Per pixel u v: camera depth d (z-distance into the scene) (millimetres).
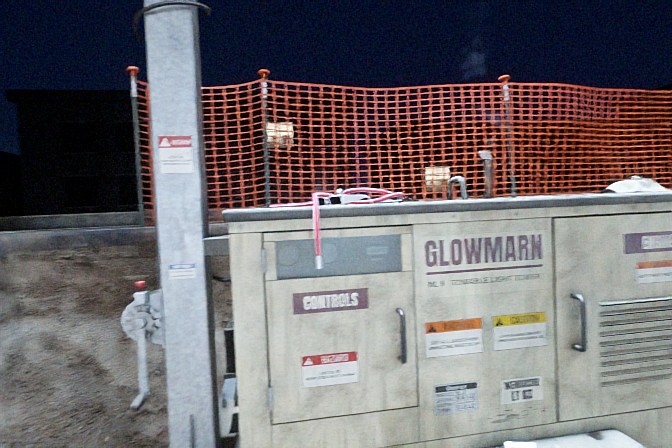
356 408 1116
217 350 2818
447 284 1153
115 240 2865
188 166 1435
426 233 1139
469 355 1170
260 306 1070
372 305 1115
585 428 1239
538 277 1199
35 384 2456
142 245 2906
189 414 1458
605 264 1230
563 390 1218
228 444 1634
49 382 2495
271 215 1054
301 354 1087
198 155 1442
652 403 1271
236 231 1055
